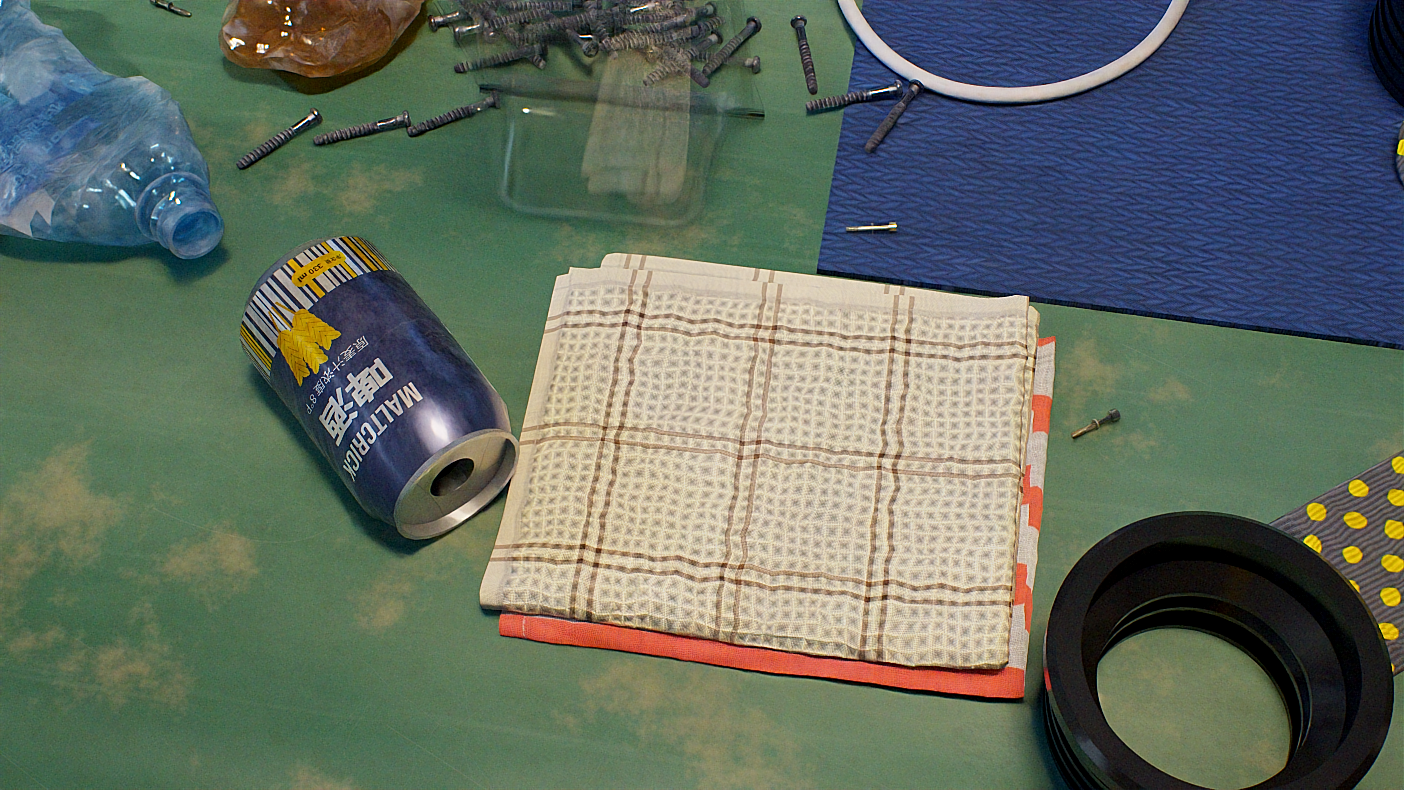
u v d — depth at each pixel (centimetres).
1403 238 77.6
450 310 77.1
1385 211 78.4
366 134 82.2
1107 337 75.7
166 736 67.3
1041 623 69.0
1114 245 77.7
